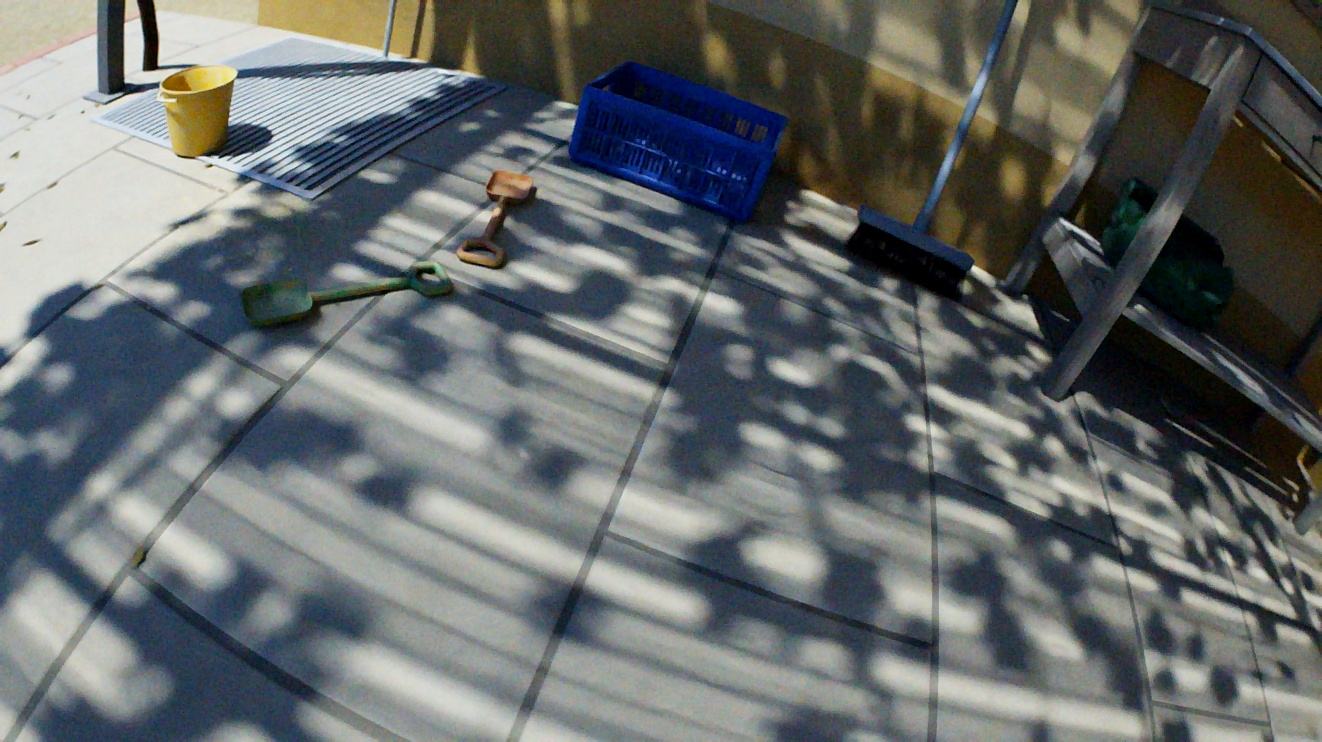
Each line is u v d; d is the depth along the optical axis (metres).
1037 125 1.367
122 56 1.100
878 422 0.992
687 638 0.640
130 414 0.604
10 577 0.403
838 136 1.533
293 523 0.597
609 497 0.750
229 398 0.676
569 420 0.820
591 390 0.870
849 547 0.789
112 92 1.124
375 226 1.007
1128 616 0.818
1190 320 1.161
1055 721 0.651
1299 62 0.977
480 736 0.507
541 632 0.602
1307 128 0.732
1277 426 1.556
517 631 0.596
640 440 0.831
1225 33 0.771
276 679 0.477
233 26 1.631
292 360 0.753
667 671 0.606
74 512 0.491
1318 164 0.756
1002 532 0.885
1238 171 1.221
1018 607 0.782
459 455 0.730
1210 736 0.658
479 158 1.273
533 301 0.976
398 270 0.941
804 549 0.768
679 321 1.041
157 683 0.420
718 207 1.343
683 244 1.228
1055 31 1.222
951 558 0.820
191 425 0.629
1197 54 0.867
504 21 1.548
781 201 1.517
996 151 1.437
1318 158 0.750
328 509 0.624
